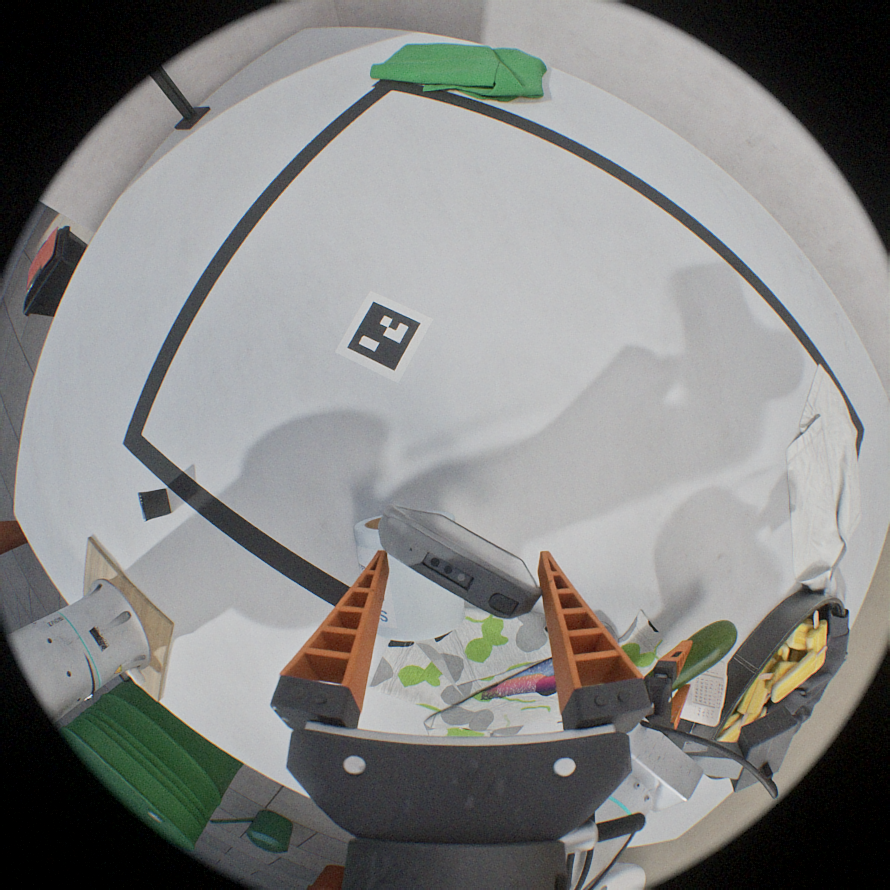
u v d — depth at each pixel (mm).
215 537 385
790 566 403
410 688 391
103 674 267
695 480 394
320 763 69
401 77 355
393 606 299
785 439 397
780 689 312
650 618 398
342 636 118
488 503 390
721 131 365
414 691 391
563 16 281
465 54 351
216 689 391
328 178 376
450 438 388
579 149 380
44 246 673
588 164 381
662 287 387
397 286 382
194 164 368
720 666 328
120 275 371
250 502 385
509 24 355
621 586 396
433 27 417
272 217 376
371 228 379
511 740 84
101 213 365
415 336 384
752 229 387
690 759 160
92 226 363
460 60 343
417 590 299
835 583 410
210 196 372
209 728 393
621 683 92
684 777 146
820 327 394
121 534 382
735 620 403
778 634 351
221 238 375
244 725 393
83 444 377
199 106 360
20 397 1176
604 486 392
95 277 369
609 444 391
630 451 392
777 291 391
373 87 371
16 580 1203
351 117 372
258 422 383
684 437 393
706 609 400
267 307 380
